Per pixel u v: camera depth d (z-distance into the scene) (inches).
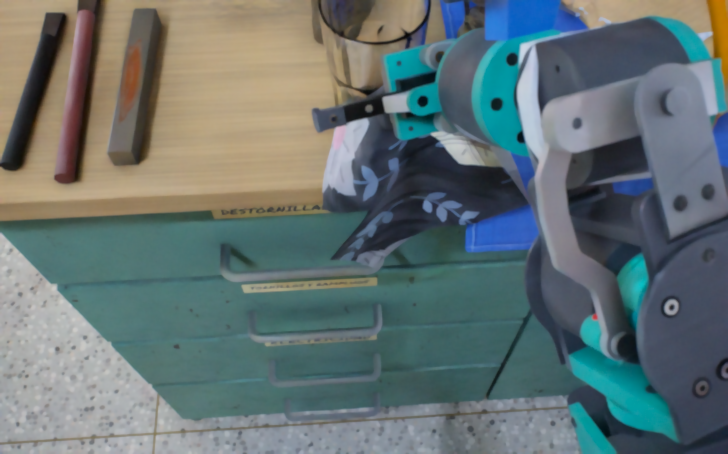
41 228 25.28
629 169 10.23
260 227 26.26
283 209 25.19
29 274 58.95
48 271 28.27
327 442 52.48
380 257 24.80
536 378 46.37
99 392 54.16
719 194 9.27
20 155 22.75
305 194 22.94
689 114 8.99
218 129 23.66
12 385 54.37
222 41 25.58
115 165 22.88
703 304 9.43
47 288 58.35
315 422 53.18
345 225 26.55
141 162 22.99
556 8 11.71
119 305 31.66
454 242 28.37
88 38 24.96
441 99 13.67
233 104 24.18
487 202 22.16
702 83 9.32
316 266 29.48
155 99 24.26
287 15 26.24
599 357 12.23
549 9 11.67
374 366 39.53
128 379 54.68
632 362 11.08
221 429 52.87
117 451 52.04
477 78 12.02
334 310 33.83
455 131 14.26
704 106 9.03
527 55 10.62
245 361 39.54
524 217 23.23
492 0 11.73
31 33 25.70
